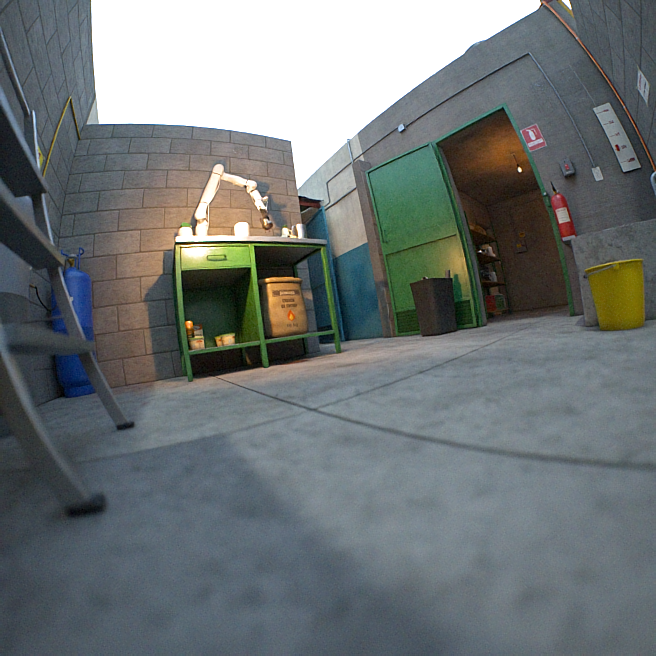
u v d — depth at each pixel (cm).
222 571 13.9
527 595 7.9
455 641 6.8
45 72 51.8
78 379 118.2
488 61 159.1
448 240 250.6
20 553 8.8
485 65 163.6
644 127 72.7
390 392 64.4
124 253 164.8
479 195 505.6
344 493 24.7
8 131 18.8
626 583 5.0
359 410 53.9
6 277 42.4
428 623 8.4
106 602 8.3
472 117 198.7
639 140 85.9
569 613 5.5
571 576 7.6
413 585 11.6
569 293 167.1
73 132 116.2
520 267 526.8
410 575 12.5
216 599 11.1
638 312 62.1
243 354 214.1
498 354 84.9
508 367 63.4
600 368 39.8
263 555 16.0
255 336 184.5
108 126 146.0
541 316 236.4
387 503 21.7
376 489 24.5
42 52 41.1
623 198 112.4
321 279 428.2
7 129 18.3
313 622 9.6
